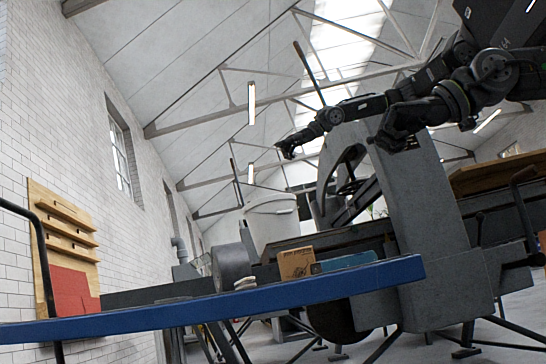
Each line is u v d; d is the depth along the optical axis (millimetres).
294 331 4541
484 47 453
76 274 2794
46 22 3427
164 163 9443
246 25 6437
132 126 6494
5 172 2186
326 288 395
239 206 13702
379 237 1056
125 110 6236
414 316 858
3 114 2290
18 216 2228
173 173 10271
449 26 6122
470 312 772
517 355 1087
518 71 252
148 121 7448
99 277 3302
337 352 2397
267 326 7768
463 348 1563
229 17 5982
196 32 5899
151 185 6917
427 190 900
